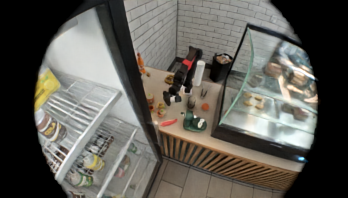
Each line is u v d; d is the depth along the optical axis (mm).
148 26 1473
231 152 847
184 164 1637
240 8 1780
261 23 1827
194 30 2341
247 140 767
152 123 616
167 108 1062
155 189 1446
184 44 2645
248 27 678
